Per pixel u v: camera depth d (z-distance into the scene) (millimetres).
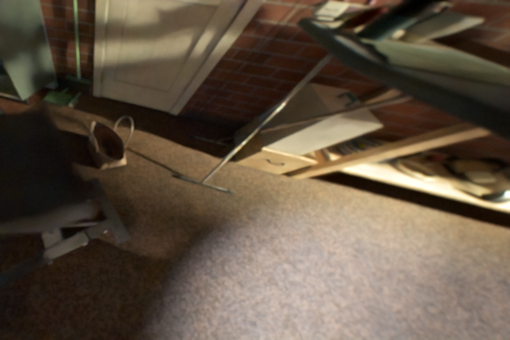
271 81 1084
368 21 499
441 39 730
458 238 969
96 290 719
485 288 814
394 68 343
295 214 1003
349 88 986
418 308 747
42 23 1229
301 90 986
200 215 963
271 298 738
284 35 876
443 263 876
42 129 161
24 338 618
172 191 1052
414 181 950
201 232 902
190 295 727
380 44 457
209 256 830
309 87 942
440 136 675
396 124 1072
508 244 964
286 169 1120
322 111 799
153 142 1326
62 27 1208
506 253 930
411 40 492
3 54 1074
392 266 852
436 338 687
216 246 861
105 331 642
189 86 1282
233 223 944
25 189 120
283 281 781
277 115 1068
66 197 118
